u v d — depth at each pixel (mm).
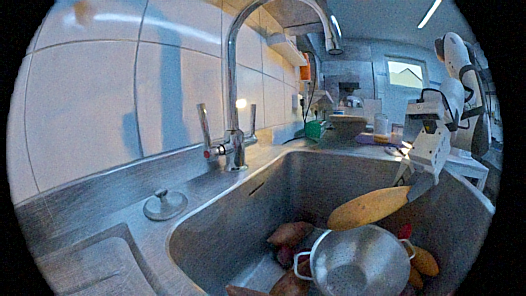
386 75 1660
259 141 445
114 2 72
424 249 133
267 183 323
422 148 152
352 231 287
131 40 135
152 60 178
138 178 167
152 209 146
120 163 161
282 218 435
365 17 1086
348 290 179
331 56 1602
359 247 266
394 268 145
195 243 160
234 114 268
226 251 213
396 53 1391
